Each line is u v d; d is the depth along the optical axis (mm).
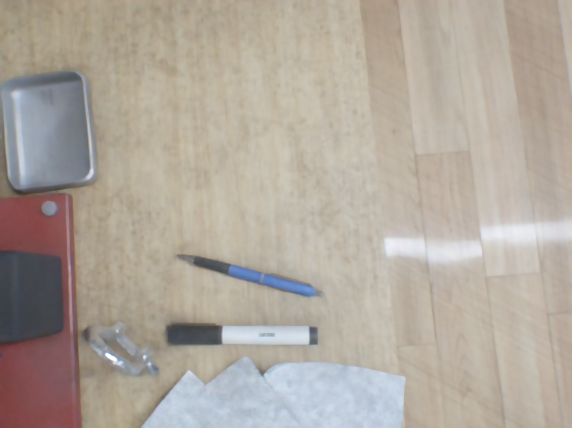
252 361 496
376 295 513
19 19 547
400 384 500
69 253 506
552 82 1430
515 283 1368
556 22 1450
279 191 525
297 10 547
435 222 1387
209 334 492
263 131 533
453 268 1373
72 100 534
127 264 518
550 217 1388
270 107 535
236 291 514
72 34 545
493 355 1347
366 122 533
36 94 535
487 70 1435
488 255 1377
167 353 508
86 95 515
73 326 499
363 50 543
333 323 510
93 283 515
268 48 543
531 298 1364
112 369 506
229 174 528
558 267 1373
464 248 1379
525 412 1331
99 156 530
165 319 511
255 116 534
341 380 500
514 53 1440
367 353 507
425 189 1397
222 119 534
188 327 496
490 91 1428
